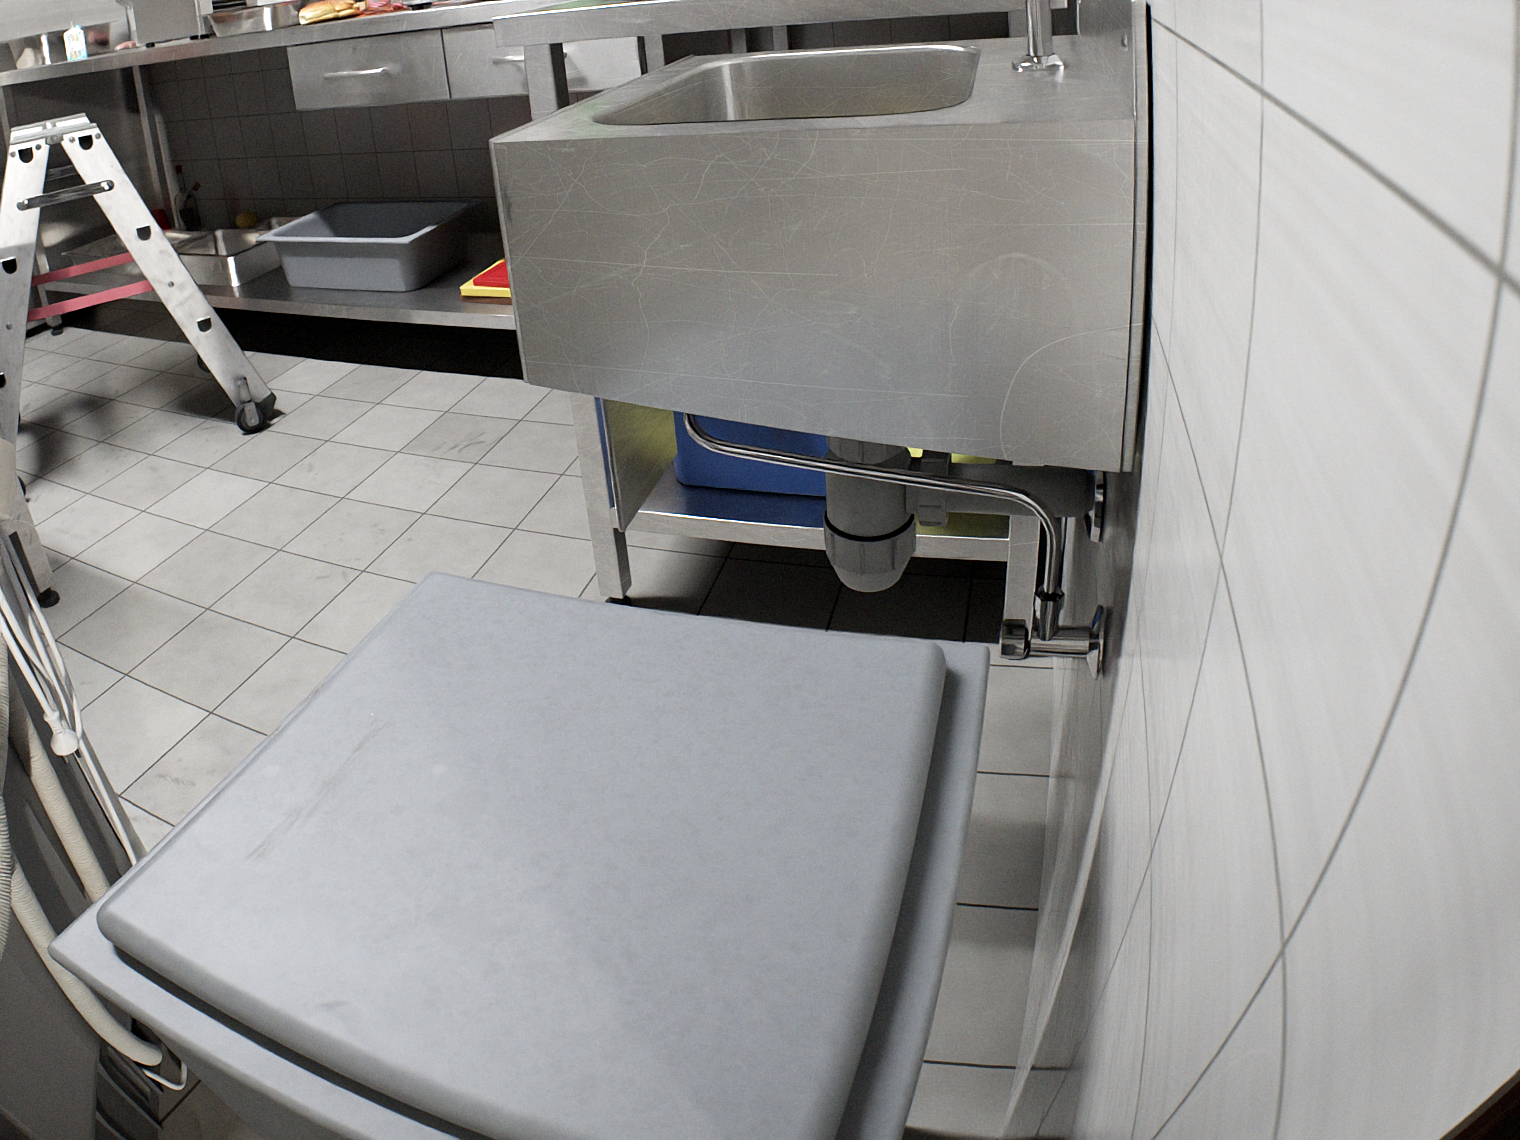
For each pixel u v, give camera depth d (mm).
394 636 508
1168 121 400
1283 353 213
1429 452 119
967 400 516
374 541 1661
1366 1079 64
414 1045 255
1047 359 494
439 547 1629
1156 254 444
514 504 1756
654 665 468
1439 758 92
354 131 3100
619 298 583
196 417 2249
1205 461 304
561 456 1926
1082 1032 333
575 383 610
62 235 3084
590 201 576
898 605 1332
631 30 1149
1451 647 99
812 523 1249
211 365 2112
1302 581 178
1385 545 133
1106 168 462
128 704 1214
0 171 2851
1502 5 96
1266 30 226
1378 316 147
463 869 343
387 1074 243
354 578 1546
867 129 505
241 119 3284
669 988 278
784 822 354
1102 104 496
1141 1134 165
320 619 1433
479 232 3002
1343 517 157
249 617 1440
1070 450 499
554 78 1232
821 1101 223
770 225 537
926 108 840
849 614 1331
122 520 1760
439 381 2363
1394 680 117
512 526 1681
